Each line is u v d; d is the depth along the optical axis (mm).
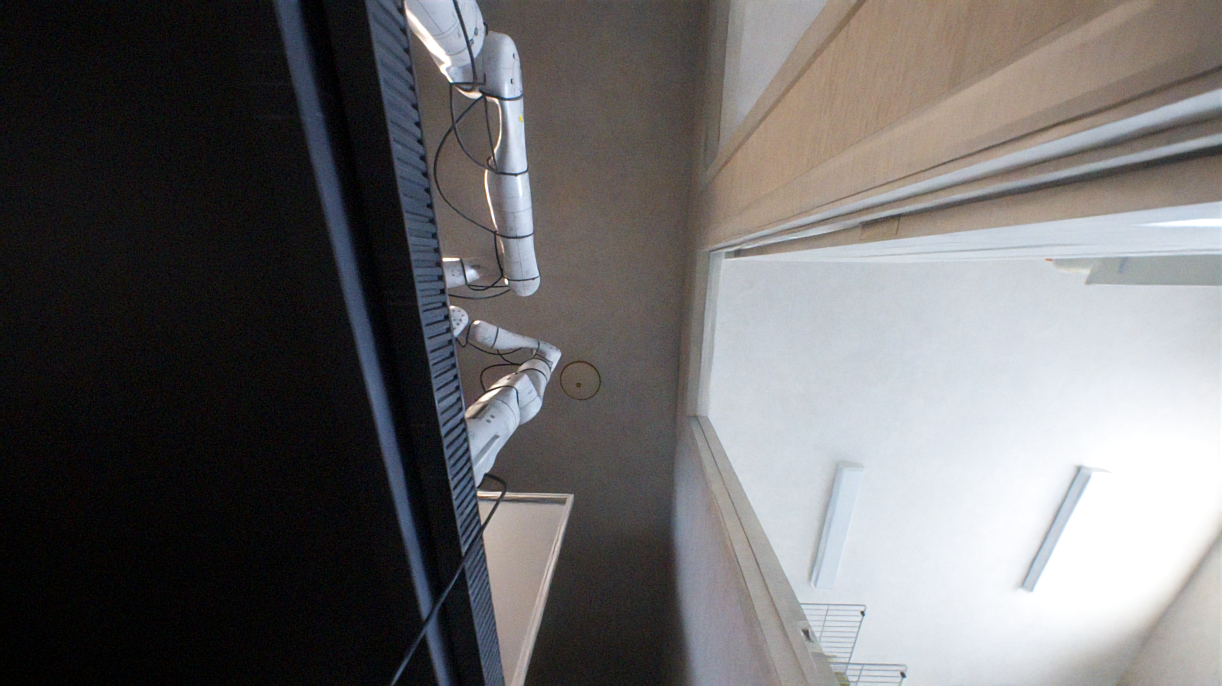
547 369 900
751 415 2219
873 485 2374
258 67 196
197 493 332
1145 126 206
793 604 774
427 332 272
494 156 577
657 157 1768
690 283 1748
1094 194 294
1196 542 2492
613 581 2680
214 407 303
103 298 274
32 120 236
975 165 283
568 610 2784
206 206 251
